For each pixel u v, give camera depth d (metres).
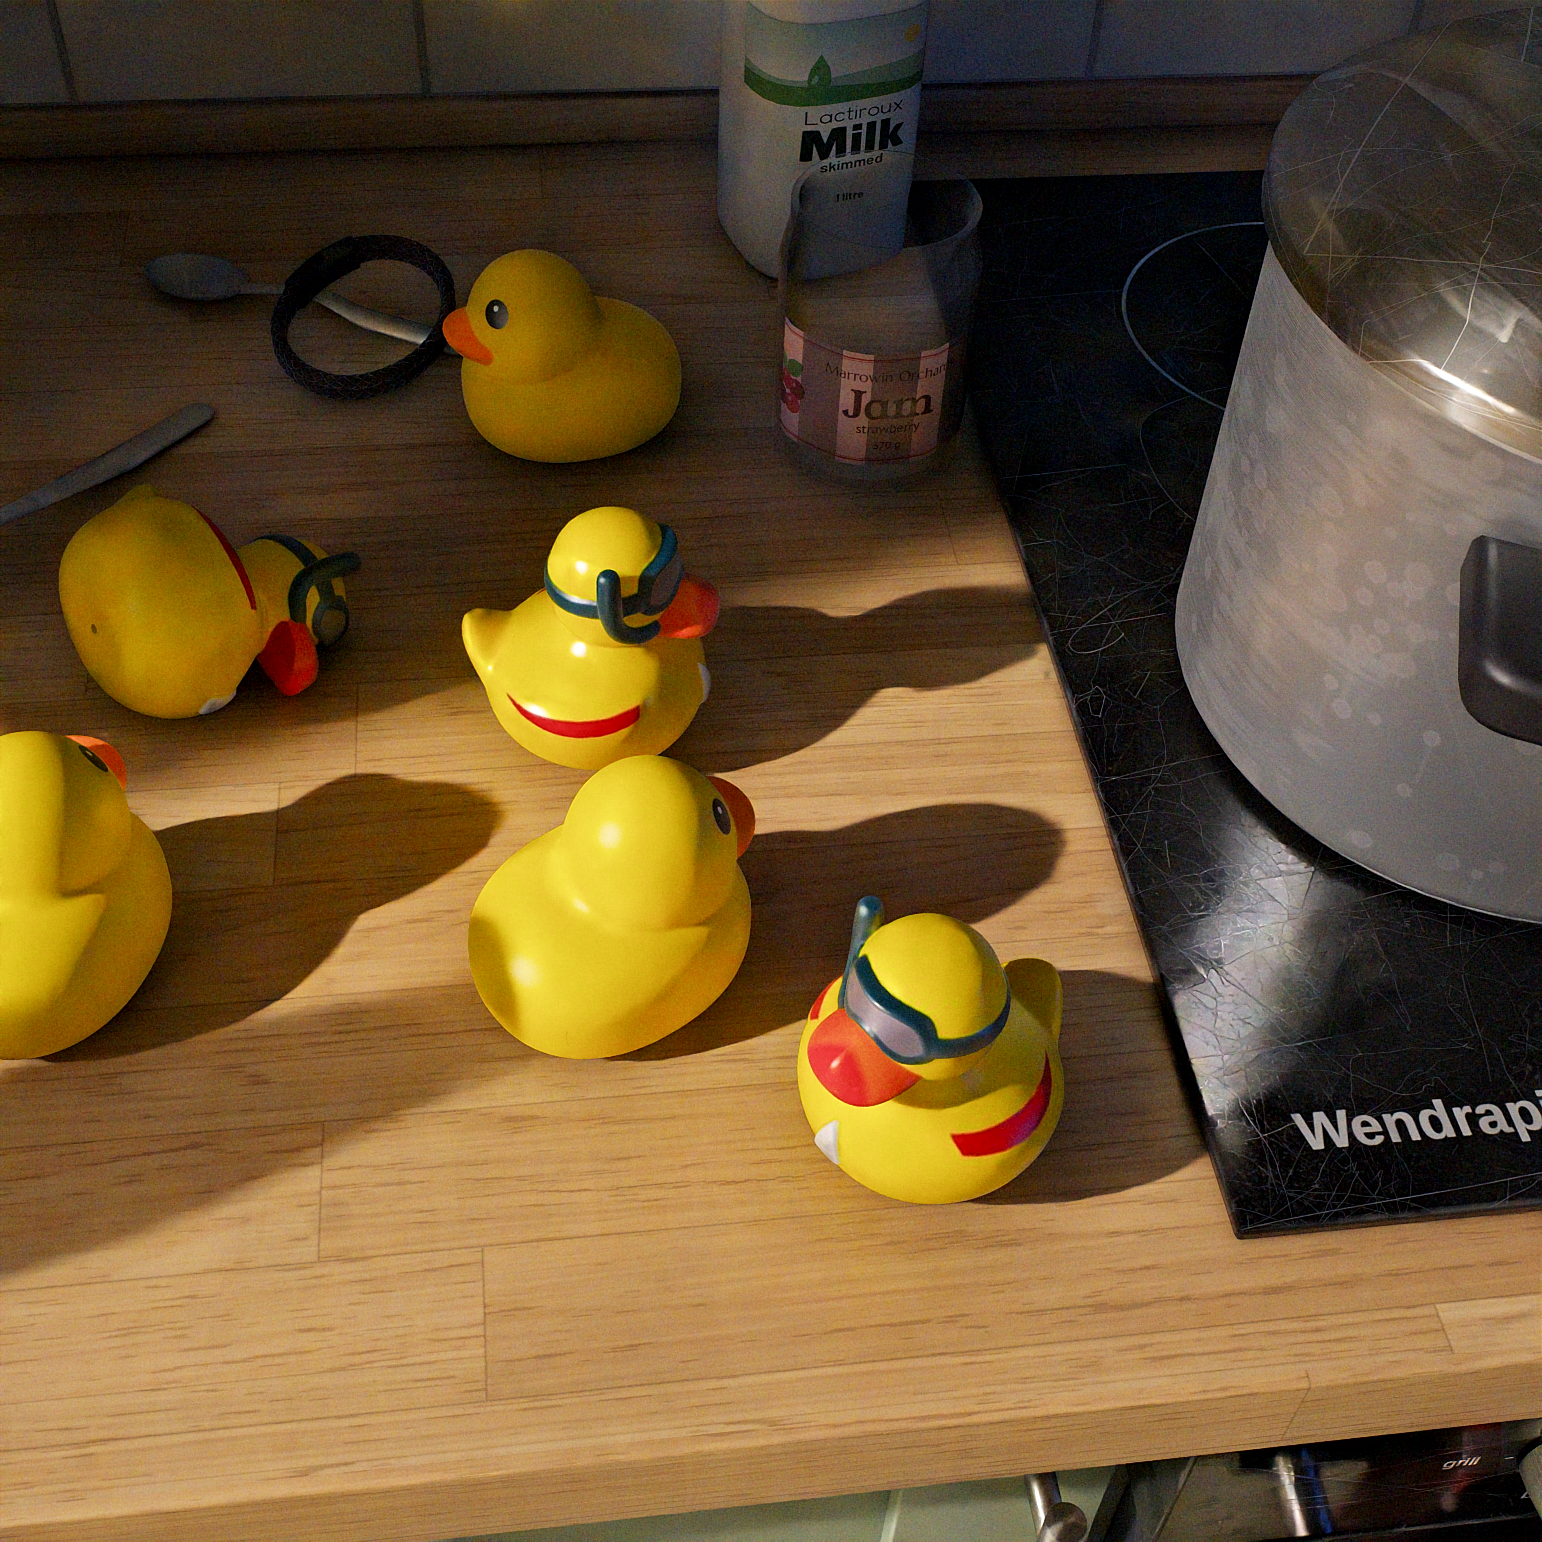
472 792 0.604
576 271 0.686
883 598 0.673
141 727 0.617
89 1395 0.467
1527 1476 0.574
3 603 0.653
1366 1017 0.551
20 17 0.803
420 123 0.854
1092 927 0.578
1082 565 0.680
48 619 0.649
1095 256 0.815
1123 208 0.842
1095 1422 0.481
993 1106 0.483
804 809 0.605
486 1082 0.532
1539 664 0.451
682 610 0.574
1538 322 0.462
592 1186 0.511
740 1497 0.488
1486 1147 0.523
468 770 0.610
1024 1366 0.482
